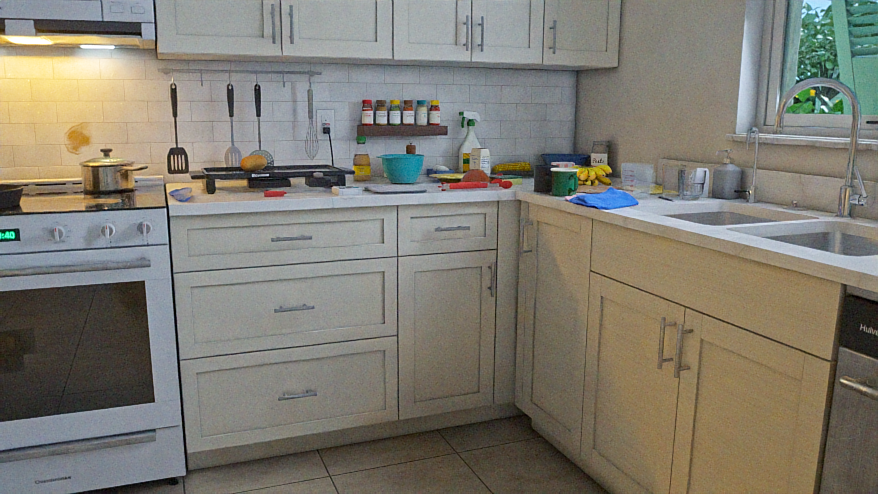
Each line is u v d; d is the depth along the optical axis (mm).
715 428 1671
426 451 2496
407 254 2405
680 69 2562
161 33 2249
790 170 2140
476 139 2965
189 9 2273
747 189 2201
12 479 2026
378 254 2366
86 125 2496
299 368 2346
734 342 1587
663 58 2644
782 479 1489
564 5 2768
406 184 2632
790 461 1467
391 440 2577
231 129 2626
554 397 2378
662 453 1850
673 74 2599
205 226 2141
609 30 2856
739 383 1590
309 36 2431
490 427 2688
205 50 2308
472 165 2869
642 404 1931
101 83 2489
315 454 2467
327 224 2290
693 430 1739
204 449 2269
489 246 2516
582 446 2218
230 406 2282
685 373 1747
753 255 1490
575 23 2801
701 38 2451
